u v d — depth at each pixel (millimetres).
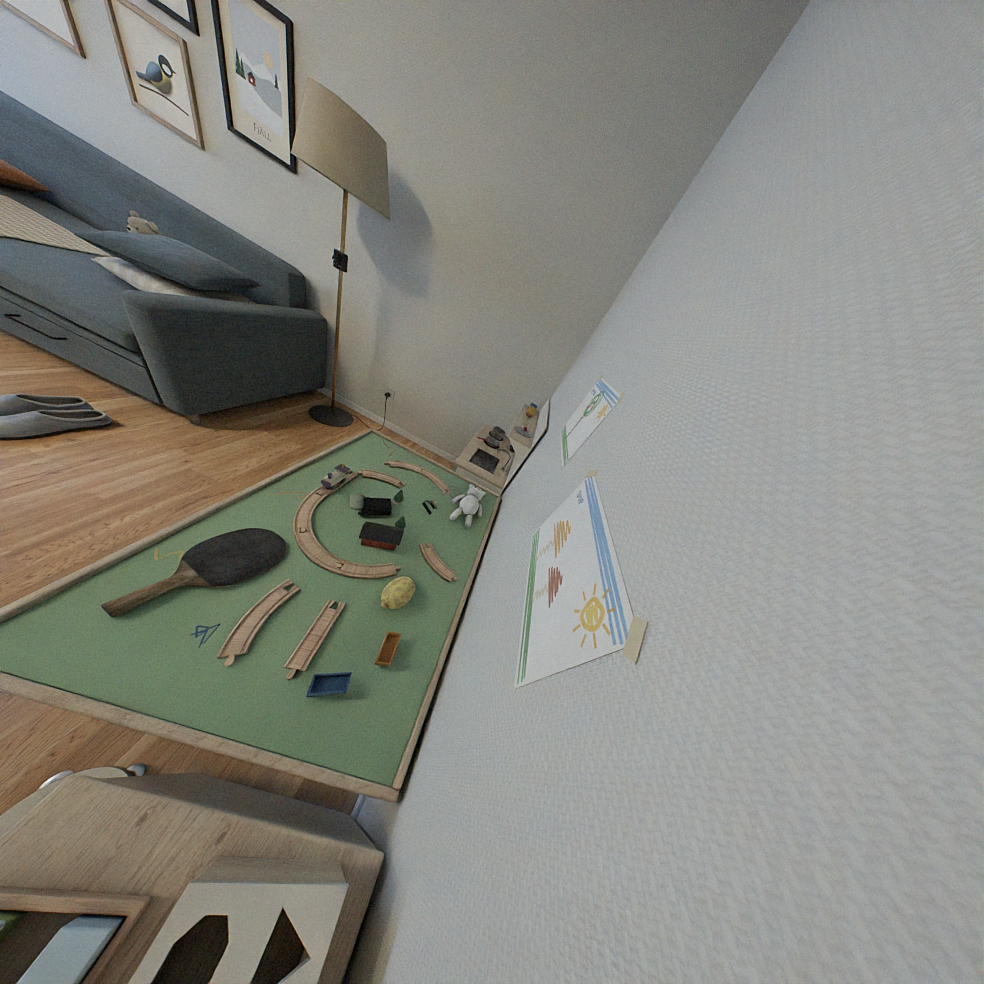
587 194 1131
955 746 78
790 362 199
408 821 380
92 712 356
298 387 1662
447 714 459
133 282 1105
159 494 983
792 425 172
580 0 874
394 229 1317
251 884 250
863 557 114
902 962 70
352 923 316
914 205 175
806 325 203
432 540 868
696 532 196
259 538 615
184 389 1118
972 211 144
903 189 188
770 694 118
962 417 109
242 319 1178
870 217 201
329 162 945
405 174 1193
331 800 675
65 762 551
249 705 433
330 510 767
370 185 1031
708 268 438
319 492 781
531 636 333
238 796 482
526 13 905
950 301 132
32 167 1290
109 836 286
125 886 273
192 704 407
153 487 990
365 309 1564
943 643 88
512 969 155
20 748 539
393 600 615
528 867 179
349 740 458
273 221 1385
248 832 326
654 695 163
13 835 265
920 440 117
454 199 1213
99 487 912
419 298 1480
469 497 1035
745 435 201
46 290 938
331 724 462
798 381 185
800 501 146
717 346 297
